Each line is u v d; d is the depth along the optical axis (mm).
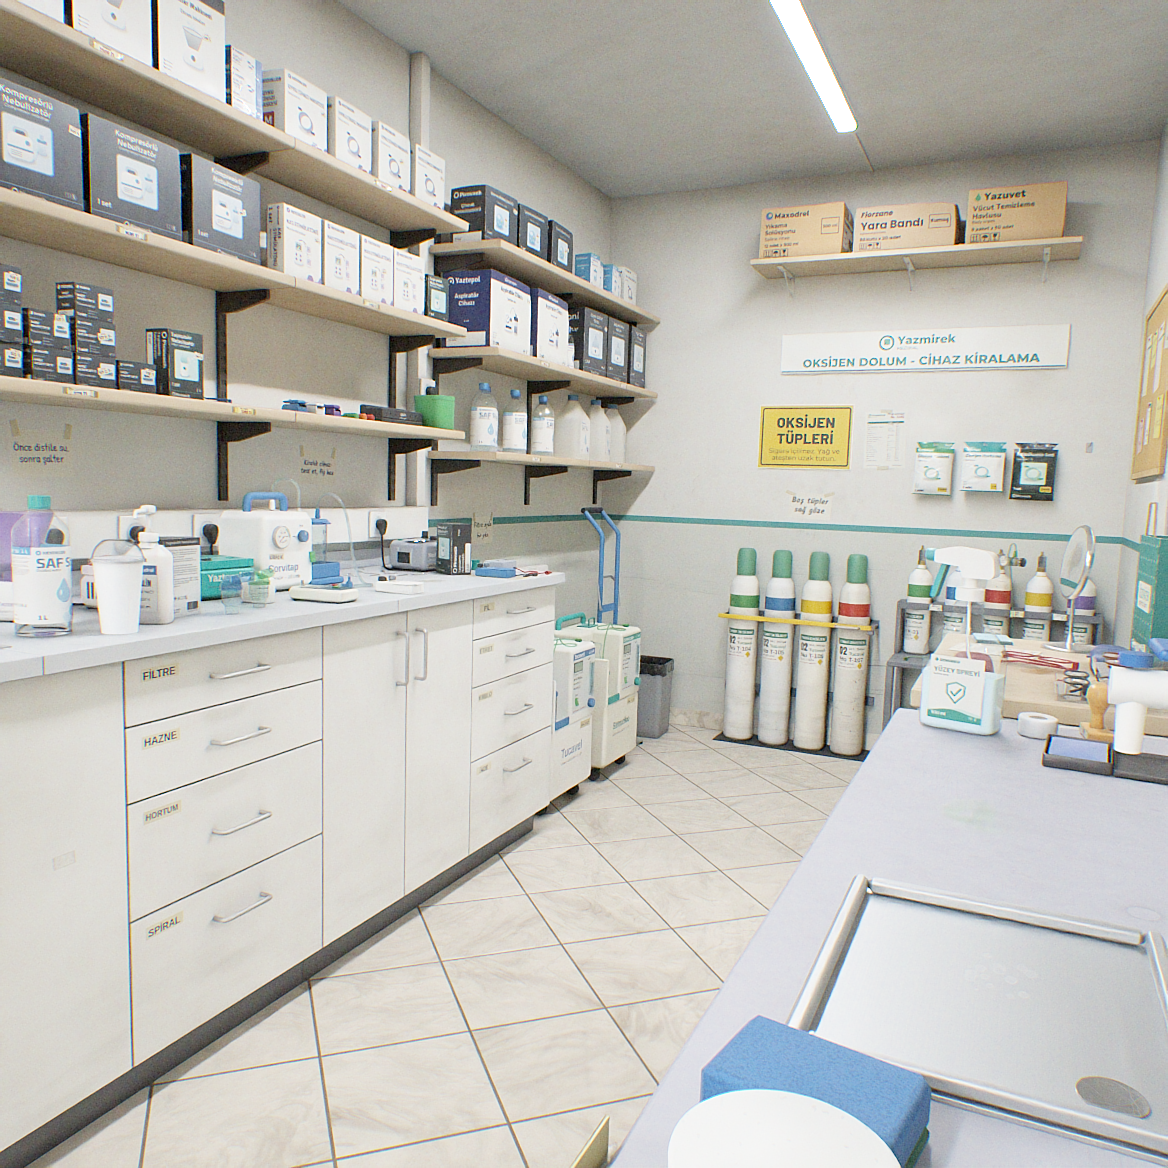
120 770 1673
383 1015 2126
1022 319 4012
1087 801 991
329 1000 2181
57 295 1974
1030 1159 451
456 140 3484
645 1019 2143
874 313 4261
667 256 4643
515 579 2903
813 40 2931
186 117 2207
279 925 2075
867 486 4340
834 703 4346
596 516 4866
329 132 2614
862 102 3487
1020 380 4036
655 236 4660
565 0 2820
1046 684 1510
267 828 2018
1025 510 4072
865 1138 361
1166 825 925
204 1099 1822
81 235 1962
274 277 2359
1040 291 3975
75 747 1588
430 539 3136
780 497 4513
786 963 631
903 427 4250
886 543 4327
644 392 4525
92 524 2174
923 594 4137
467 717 2725
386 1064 1949
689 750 4364
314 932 2184
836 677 4329
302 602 2218
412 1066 1945
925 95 3409
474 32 3038
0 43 1852
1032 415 4029
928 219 3866
